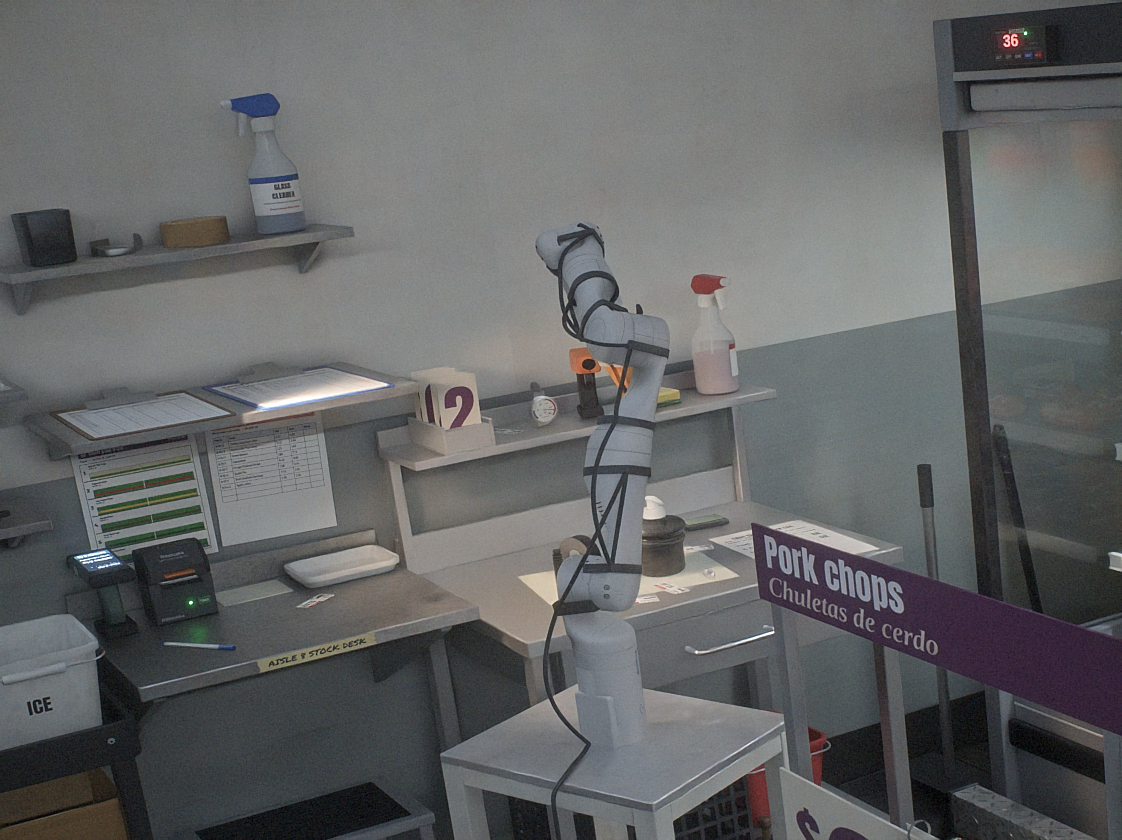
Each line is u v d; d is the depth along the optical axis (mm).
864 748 3970
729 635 3083
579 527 3478
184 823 3247
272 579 3214
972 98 3093
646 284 3486
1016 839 3314
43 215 2809
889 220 3730
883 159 3693
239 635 2903
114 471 3061
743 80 3500
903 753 3337
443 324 3299
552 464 3464
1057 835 3240
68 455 3021
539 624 2971
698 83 3455
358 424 3258
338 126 3133
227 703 3242
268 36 3045
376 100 3157
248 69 3040
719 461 3645
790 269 3637
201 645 2852
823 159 3624
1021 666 1292
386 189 3197
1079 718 1250
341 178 3154
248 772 3287
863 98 3641
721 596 3044
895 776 3341
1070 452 4095
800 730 1608
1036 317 3969
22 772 2582
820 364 3717
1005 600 4087
